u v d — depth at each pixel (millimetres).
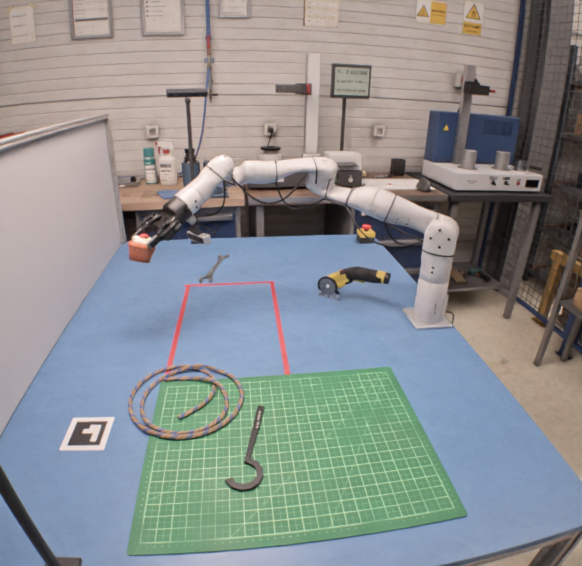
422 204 2198
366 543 641
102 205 1606
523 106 2622
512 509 687
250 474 765
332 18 2222
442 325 1257
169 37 2128
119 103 2235
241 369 1062
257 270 1622
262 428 874
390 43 2336
